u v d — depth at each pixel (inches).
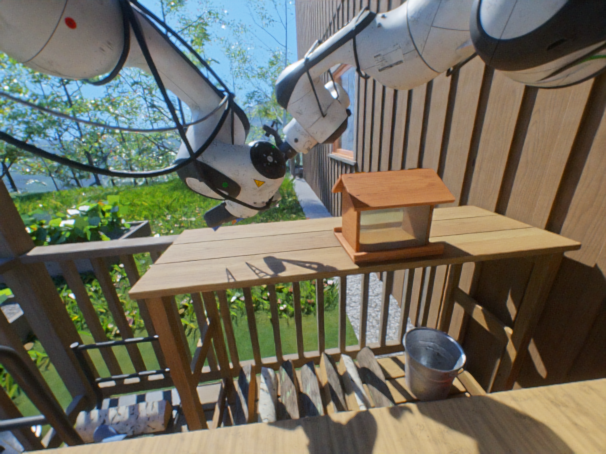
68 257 37.87
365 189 25.19
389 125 71.71
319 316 49.63
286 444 15.65
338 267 25.51
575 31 7.66
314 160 210.20
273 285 45.63
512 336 35.27
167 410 41.11
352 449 15.24
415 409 17.24
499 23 8.52
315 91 19.22
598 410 16.66
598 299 27.34
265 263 27.02
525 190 34.87
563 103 29.45
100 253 38.29
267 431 16.38
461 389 46.01
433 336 47.65
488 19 8.78
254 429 16.53
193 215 174.26
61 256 37.68
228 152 15.42
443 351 46.82
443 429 16.03
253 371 49.90
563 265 30.99
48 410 20.25
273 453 15.24
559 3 7.43
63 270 39.56
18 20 8.15
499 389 38.33
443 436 15.66
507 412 16.80
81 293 41.50
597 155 26.79
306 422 16.79
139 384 49.81
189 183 16.29
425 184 26.01
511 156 36.49
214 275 25.15
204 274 25.43
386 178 26.42
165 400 41.14
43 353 61.52
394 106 69.07
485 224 34.69
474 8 9.22
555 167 30.36
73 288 40.85
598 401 17.19
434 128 53.05
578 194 28.79
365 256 25.81
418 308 65.82
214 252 30.22
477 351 46.54
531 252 27.49
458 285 47.44
